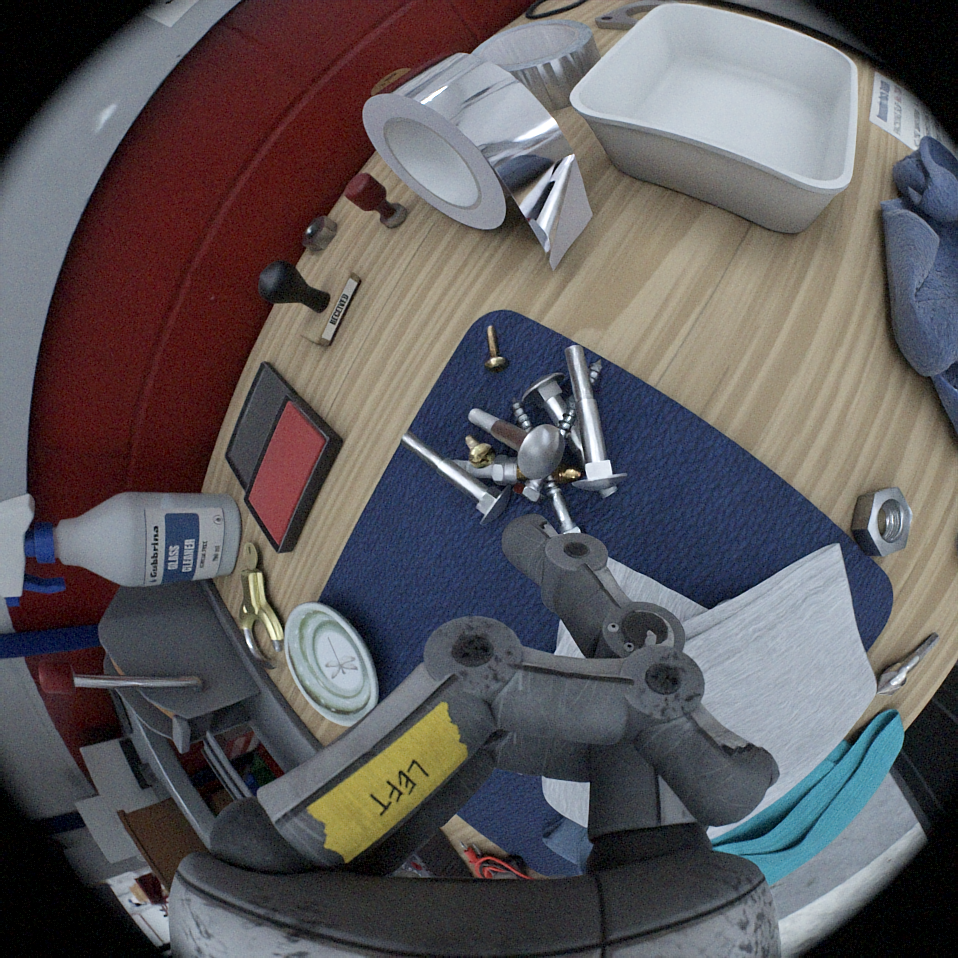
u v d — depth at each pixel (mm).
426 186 199
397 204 245
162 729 224
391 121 139
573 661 63
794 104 113
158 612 279
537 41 174
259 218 254
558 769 63
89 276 158
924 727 240
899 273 90
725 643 136
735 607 139
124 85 68
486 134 125
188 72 104
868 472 122
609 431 180
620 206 181
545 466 159
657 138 124
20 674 183
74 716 283
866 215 108
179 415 308
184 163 165
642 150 141
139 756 307
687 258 166
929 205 60
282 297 218
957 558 86
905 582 106
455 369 219
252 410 317
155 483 319
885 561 114
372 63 202
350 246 276
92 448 234
